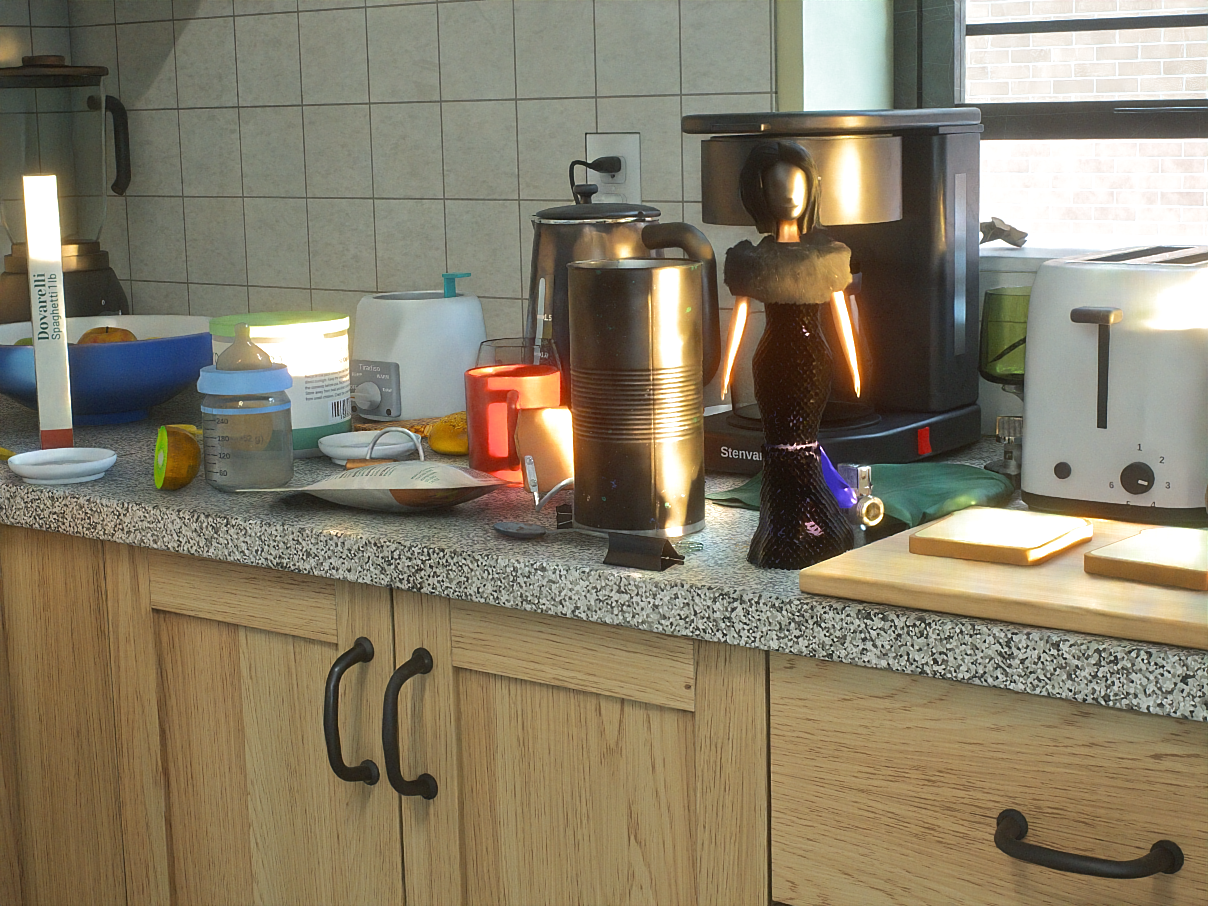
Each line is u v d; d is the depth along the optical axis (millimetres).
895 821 1317
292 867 1688
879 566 1325
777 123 1651
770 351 1384
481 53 2213
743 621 1336
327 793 1649
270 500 1686
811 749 1349
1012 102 2055
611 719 1459
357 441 1908
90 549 1775
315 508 1648
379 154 2324
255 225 2463
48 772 1859
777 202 1368
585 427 1505
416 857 1587
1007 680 1225
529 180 2199
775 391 1387
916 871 1313
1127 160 9167
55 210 1893
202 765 1739
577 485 1525
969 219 1808
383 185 2328
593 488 1506
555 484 1629
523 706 1508
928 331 1789
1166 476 1482
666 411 1487
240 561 1623
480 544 1497
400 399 2055
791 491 1393
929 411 1803
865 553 1364
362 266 2366
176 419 2148
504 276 2239
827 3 2007
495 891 1552
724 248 2061
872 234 1809
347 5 2321
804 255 1366
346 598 1592
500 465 1712
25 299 2360
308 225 2409
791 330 1379
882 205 1691
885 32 2104
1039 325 1532
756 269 1368
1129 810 1217
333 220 2383
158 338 2044
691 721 1416
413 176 2298
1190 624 1167
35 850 1889
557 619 1465
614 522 1500
